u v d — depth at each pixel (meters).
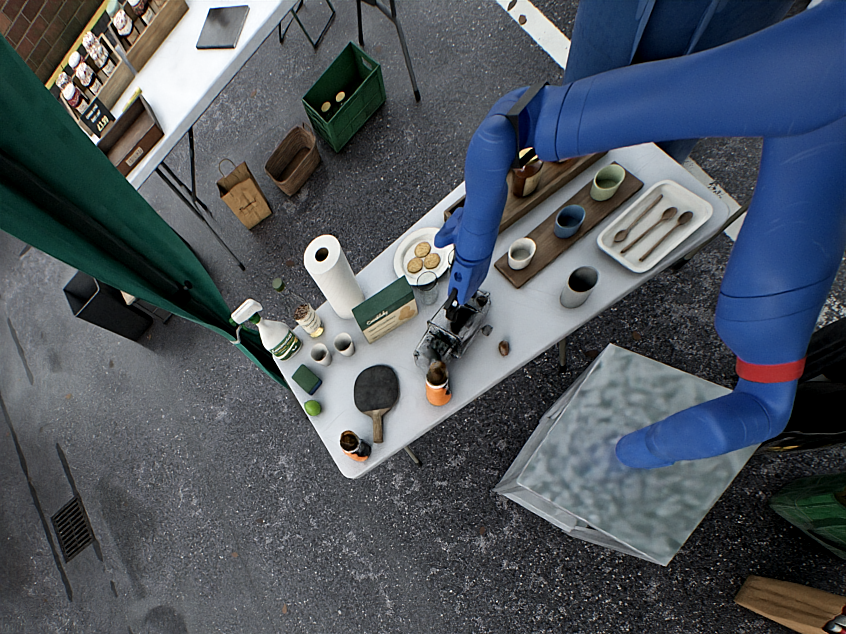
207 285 1.064
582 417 0.842
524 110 0.440
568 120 0.393
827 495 1.066
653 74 0.337
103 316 2.196
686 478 0.765
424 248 1.015
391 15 1.638
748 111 0.307
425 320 1.008
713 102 0.317
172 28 1.473
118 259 0.873
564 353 1.438
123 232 0.850
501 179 0.479
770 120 0.303
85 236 0.796
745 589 1.258
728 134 0.326
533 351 0.904
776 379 0.451
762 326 0.405
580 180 0.895
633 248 0.841
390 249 1.062
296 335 1.101
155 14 1.463
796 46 0.273
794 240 0.357
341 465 1.066
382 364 1.044
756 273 0.383
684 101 0.328
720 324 0.440
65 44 2.946
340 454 1.070
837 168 0.331
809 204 0.346
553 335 0.890
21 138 0.643
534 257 0.906
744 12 0.866
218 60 1.371
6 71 0.567
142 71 1.525
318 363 1.119
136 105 1.467
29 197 0.693
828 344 1.013
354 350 1.071
